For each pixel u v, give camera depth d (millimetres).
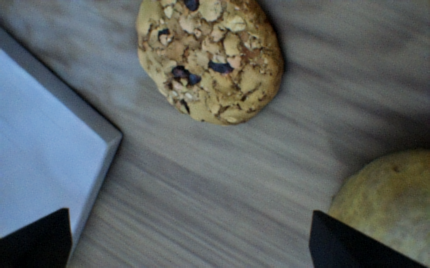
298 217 303
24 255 105
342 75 240
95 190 385
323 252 125
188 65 263
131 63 308
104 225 424
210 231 354
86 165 359
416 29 210
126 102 329
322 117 259
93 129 338
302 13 235
